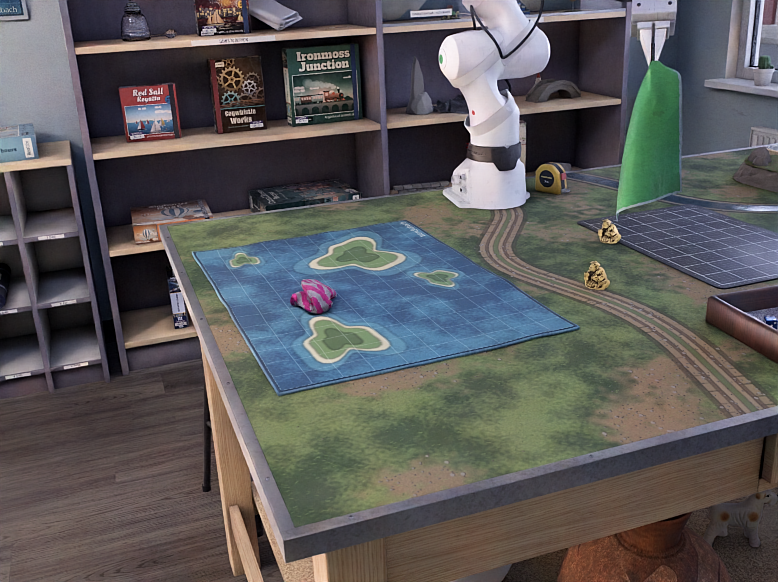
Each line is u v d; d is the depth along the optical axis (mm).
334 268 1565
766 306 1281
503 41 1802
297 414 1055
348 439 993
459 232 1754
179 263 1636
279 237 1775
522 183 1943
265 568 2153
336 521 843
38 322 3035
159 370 3278
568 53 3853
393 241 1707
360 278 1508
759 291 1269
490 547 997
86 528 2344
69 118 3228
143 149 3009
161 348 3296
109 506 2438
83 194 3334
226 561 2185
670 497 1075
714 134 3909
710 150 3952
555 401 1058
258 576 1810
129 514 2397
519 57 1816
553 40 3807
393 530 860
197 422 2879
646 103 1335
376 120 3325
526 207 1913
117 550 2247
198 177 3454
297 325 1316
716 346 1188
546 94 3630
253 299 1432
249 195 3496
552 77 3864
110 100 3245
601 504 1037
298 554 829
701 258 1530
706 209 1826
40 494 2511
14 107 3150
